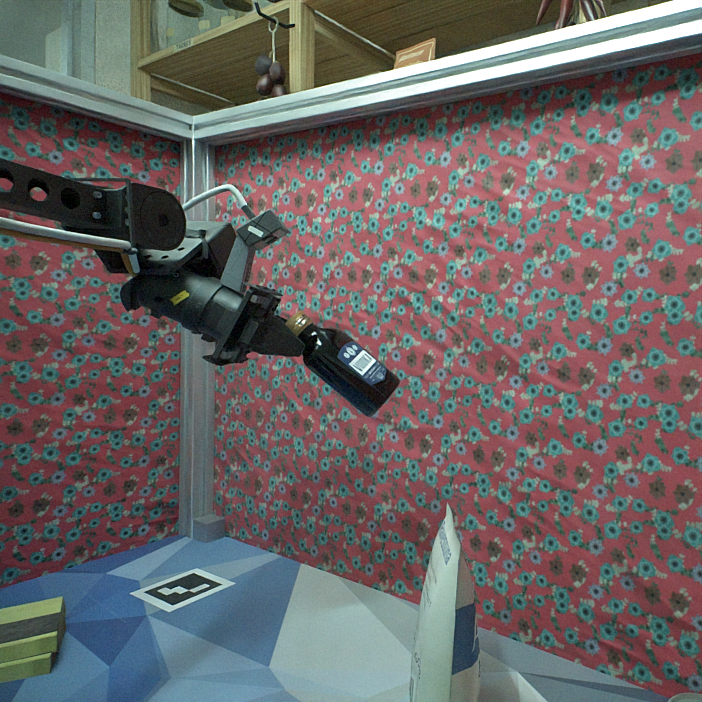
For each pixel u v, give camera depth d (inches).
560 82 27.00
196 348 40.05
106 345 36.71
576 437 27.12
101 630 29.05
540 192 27.70
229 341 23.25
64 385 34.92
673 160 24.44
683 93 24.16
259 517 39.27
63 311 34.65
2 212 31.92
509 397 28.94
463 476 30.54
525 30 48.14
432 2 43.73
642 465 25.52
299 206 36.36
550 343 27.67
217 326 22.68
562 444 27.50
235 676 25.78
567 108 26.85
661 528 25.18
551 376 27.69
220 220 40.45
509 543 29.20
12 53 107.14
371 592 33.64
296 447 37.20
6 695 23.86
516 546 28.99
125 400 37.85
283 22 47.80
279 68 42.56
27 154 32.72
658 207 24.82
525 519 28.68
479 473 30.01
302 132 35.98
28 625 26.83
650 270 25.07
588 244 26.51
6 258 32.20
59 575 34.70
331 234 35.01
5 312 32.30
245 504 39.99
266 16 42.89
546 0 30.78
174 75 59.82
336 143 34.53
